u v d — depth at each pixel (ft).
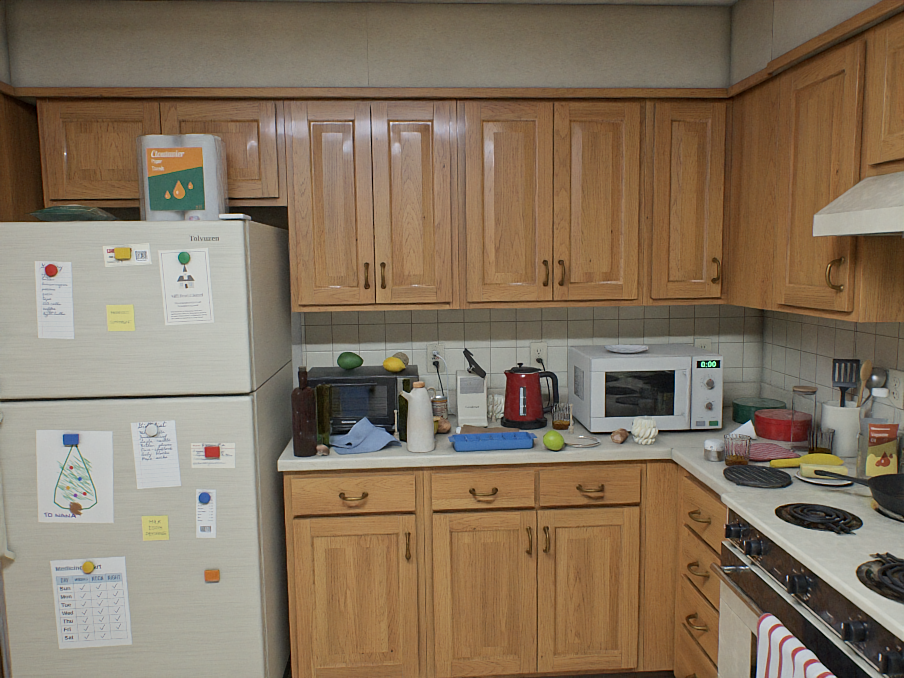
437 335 9.628
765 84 7.790
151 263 6.691
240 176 8.244
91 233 6.626
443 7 8.130
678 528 7.924
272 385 7.996
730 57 8.394
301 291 8.414
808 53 6.735
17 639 7.009
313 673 7.903
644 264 8.716
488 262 8.540
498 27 8.195
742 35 8.086
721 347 9.908
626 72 8.347
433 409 8.954
